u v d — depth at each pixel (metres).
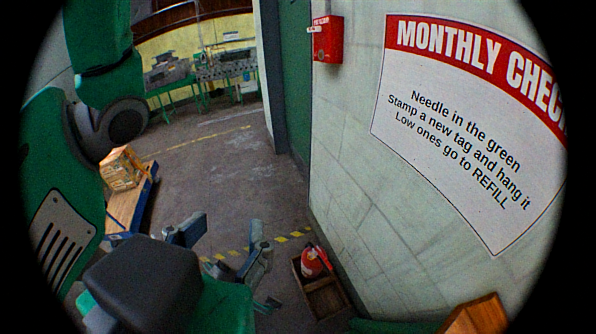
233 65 2.997
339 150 0.559
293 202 1.406
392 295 0.364
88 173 0.099
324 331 0.584
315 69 0.549
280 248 1.074
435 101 0.190
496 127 0.095
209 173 1.746
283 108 1.614
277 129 1.753
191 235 0.111
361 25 0.276
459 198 0.173
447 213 0.201
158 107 3.886
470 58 0.101
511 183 0.074
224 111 3.298
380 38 0.249
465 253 0.148
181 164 1.902
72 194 0.065
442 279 0.189
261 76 1.615
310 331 0.592
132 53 0.114
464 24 0.081
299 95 1.167
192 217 0.125
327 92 0.525
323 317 0.608
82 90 0.062
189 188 1.560
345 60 0.382
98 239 0.102
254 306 0.557
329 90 0.509
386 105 0.303
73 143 0.069
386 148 0.343
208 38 3.396
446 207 0.204
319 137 0.689
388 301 0.383
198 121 3.012
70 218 0.055
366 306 0.549
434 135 0.210
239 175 1.705
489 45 0.061
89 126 0.098
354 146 0.467
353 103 0.415
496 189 0.101
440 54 0.147
